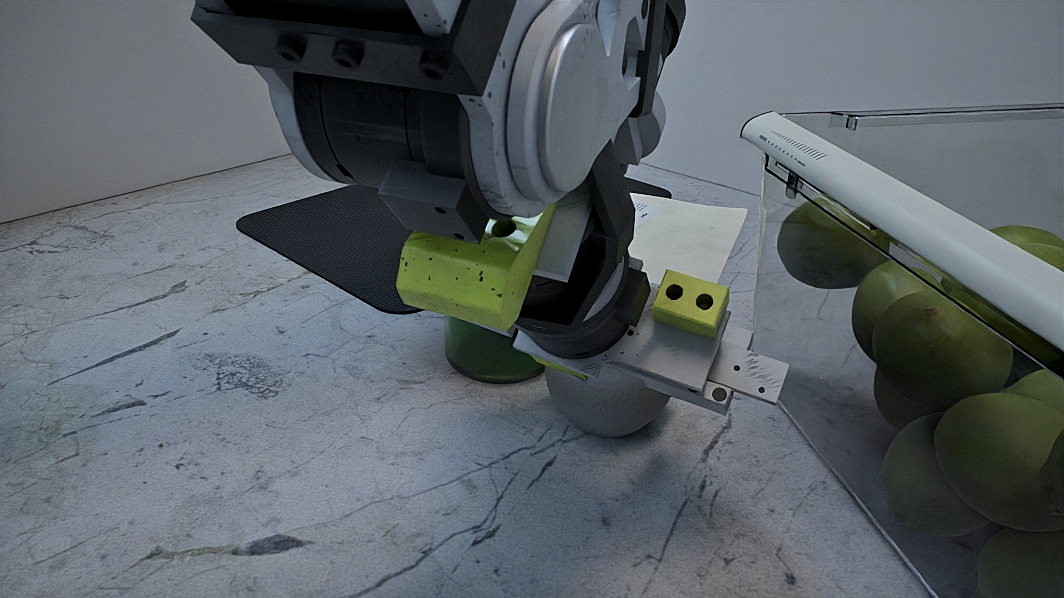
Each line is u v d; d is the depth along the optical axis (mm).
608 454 470
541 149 178
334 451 470
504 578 385
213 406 509
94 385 528
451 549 401
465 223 185
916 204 340
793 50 785
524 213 198
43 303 630
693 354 350
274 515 421
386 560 394
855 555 401
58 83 769
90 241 739
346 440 479
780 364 359
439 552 399
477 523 418
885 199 351
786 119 457
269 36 164
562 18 177
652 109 276
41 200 794
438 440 480
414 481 447
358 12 153
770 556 400
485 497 436
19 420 493
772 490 444
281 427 490
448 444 477
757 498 438
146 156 856
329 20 159
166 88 847
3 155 756
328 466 457
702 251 733
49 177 792
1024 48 648
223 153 920
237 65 896
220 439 478
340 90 186
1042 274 278
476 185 183
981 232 309
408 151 186
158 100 845
